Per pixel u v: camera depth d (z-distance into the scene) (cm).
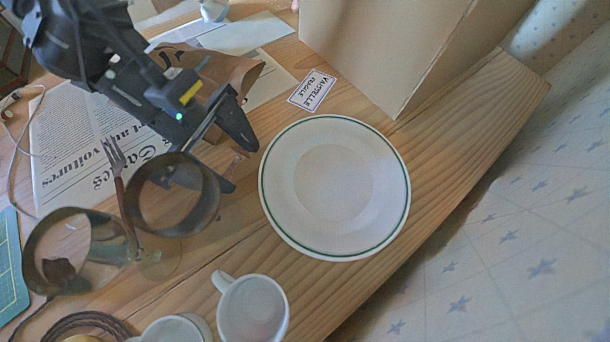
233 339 17.9
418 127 35.1
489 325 11.4
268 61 42.3
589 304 7.7
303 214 24.3
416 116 36.3
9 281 21.7
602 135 16.8
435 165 31.7
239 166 31.0
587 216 11.8
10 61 135.8
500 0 21.4
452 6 19.5
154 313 21.9
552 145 24.7
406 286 23.9
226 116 25.1
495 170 35.1
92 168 30.2
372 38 30.1
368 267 24.9
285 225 23.1
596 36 52.1
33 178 29.0
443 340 13.1
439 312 15.9
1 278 21.8
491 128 35.5
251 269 24.5
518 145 36.1
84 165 30.4
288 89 38.6
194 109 21.3
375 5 26.7
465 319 13.3
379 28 28.2
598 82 26.7
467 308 14.0
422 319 16.7
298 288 23.7
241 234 26.4
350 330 23.7
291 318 22.3
